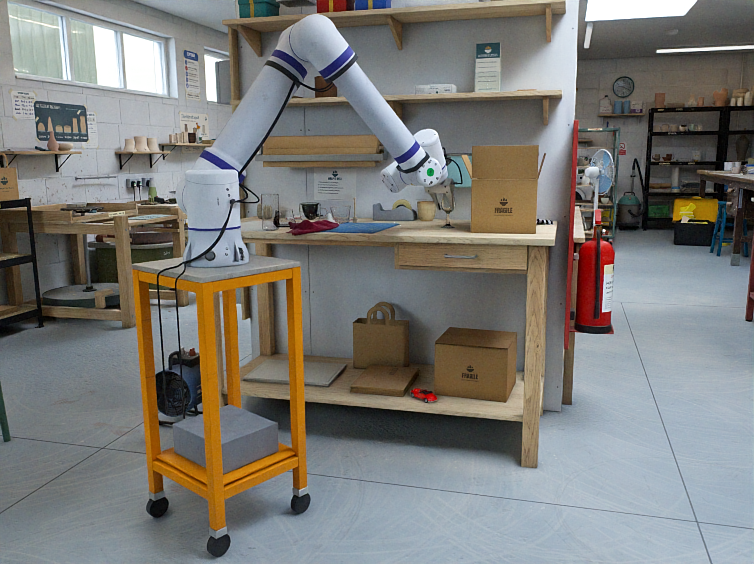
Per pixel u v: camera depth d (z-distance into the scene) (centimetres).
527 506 229.7
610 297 284.2
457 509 228.2
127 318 471.9
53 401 332.7
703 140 1026.0
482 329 315.5
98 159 590.8
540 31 285.5
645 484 244.1
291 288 211.7
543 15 284.1
